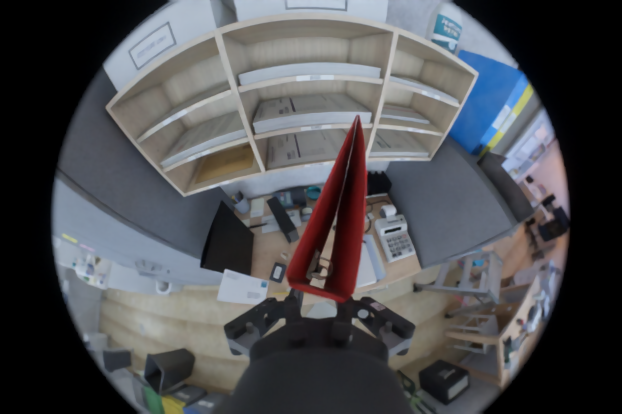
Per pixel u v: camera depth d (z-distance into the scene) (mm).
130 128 140
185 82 220
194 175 408
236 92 184
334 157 392
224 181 373
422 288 1091
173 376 499
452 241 385
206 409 383
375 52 167
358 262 79
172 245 314
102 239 169
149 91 156
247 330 75
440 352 776
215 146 275
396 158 401
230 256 444
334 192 176
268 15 79
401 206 698
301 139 454
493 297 429
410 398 416
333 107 285
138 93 125
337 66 177
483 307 524
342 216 259
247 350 60
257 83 182
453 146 320
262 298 519
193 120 338
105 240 178
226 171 388
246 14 73
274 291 549
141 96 138
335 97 342
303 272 137
